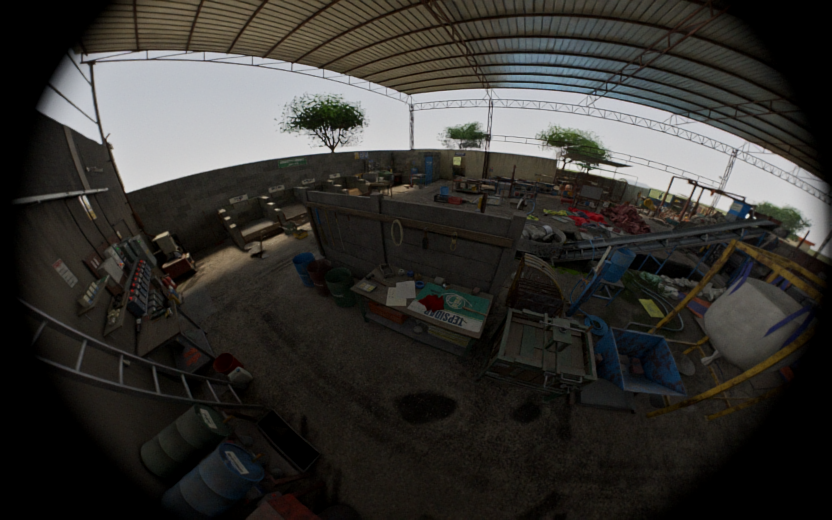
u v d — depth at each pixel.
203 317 1.985
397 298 1.945
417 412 1.329
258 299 2.606
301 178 6.802
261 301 2.575
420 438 1.076
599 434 0.788
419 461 0.866
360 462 0.821
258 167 5.108
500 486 0.589
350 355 1.926
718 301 0.691
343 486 0.590
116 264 0.882
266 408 1.119
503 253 1.748
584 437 0.816
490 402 1.387
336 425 1.128
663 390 0.628
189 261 3.033
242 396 1.152
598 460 0.557
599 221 6.451
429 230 1.994
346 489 0.569
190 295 2.336
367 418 1.239
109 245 0.903
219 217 4.147
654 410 0.745
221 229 4.512
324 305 2.673
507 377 1.323
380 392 1.521
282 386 1.402
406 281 2.175
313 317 2.427
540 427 1.041
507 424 1.139
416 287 2.100
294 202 6.276
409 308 1.815
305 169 6.826
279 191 5.987
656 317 1.915
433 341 1.992
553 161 9.908
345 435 1.047
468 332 1.532
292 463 0.685
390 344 2.118
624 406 0.947
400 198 8.641
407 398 1.472
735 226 1.620
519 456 0.818
